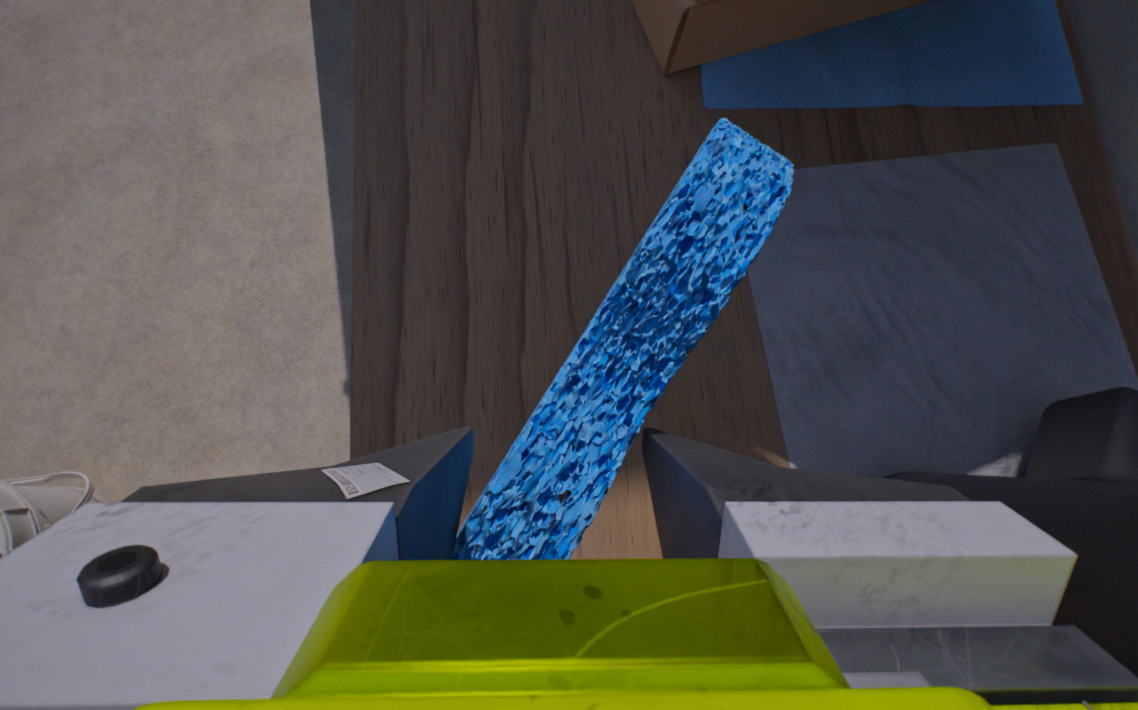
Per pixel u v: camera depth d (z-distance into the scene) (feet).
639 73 1.159
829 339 1.071
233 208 3.867
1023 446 1.059
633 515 0.979
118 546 0.185
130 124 3.930
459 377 1.003
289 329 3.731
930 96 1.200
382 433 0.973
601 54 1.161
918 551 0.193
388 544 0.209
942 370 1.077
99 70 3.993
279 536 0.193
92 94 3.952
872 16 1.221
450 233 1.056
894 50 1.208
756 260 1.092
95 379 3.571
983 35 1.245
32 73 3.948
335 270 3.837
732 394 1.037
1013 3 1.270
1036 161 1.190
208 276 3.759
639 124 1.135
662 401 1.024
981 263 1.130
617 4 1.188
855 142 1.167
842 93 1.185
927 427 1.051
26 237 3.716
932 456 1.041
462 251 1.051
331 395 3.667
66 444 3.480
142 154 3.893
